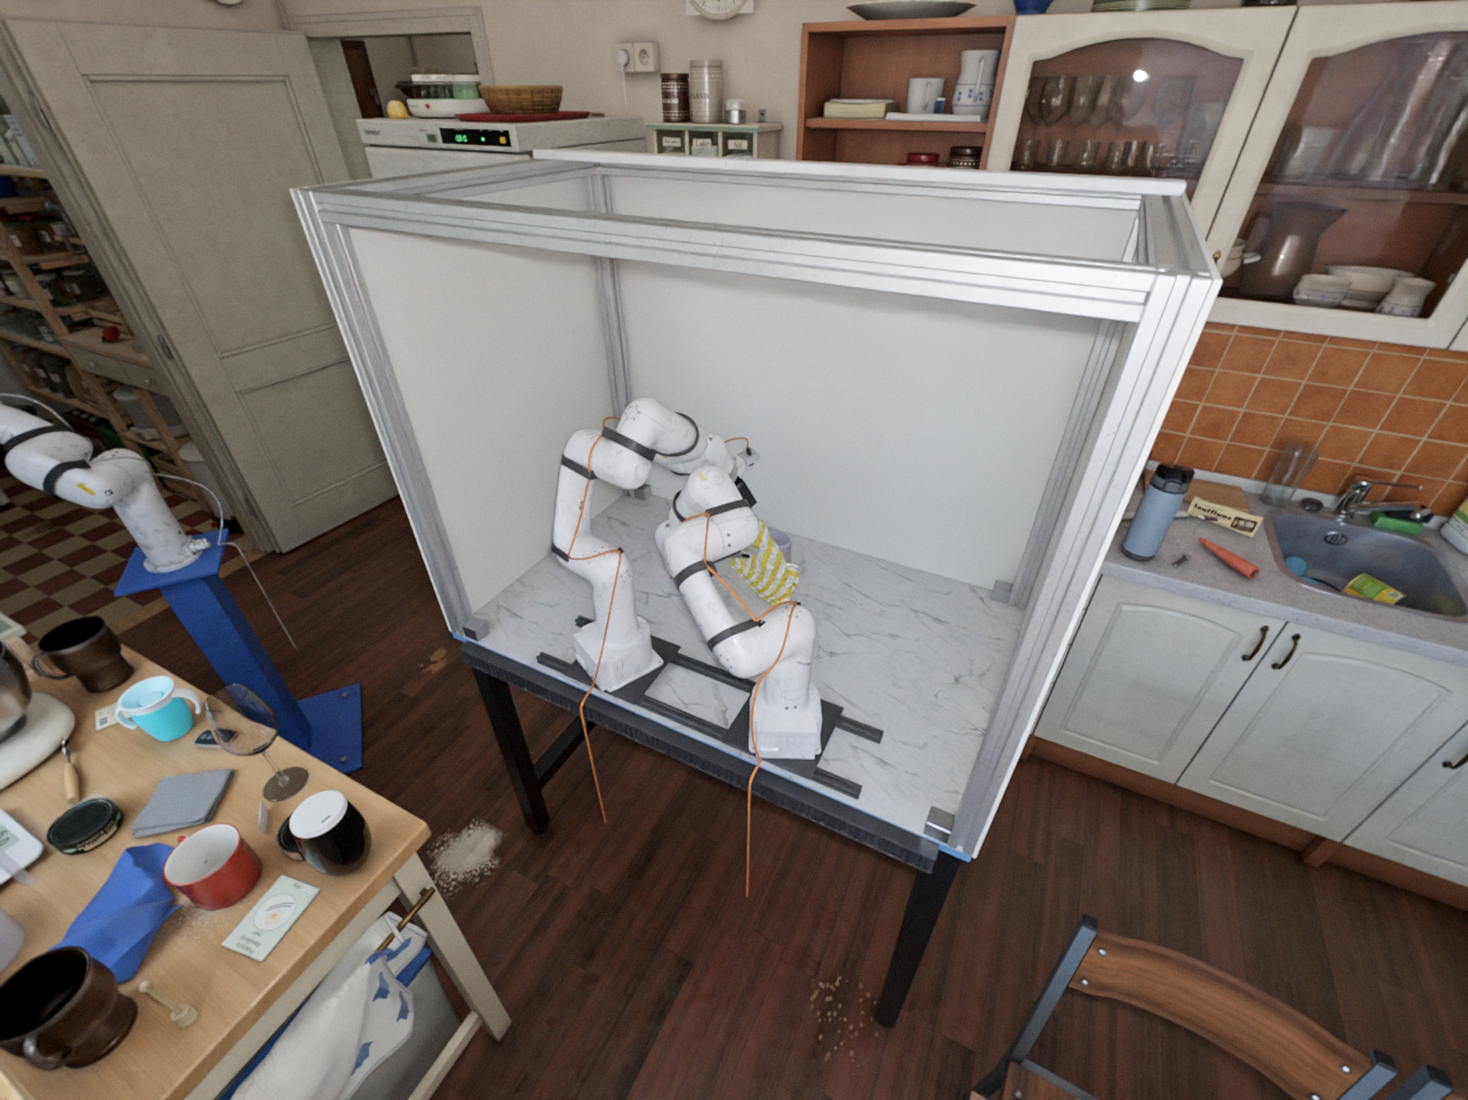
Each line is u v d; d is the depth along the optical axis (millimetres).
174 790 1101
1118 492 626
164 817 1061
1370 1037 1523
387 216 881
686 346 1595
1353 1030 1534
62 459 1452
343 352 3020
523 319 1387
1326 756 1642
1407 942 1691
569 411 1605
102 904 945
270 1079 903
